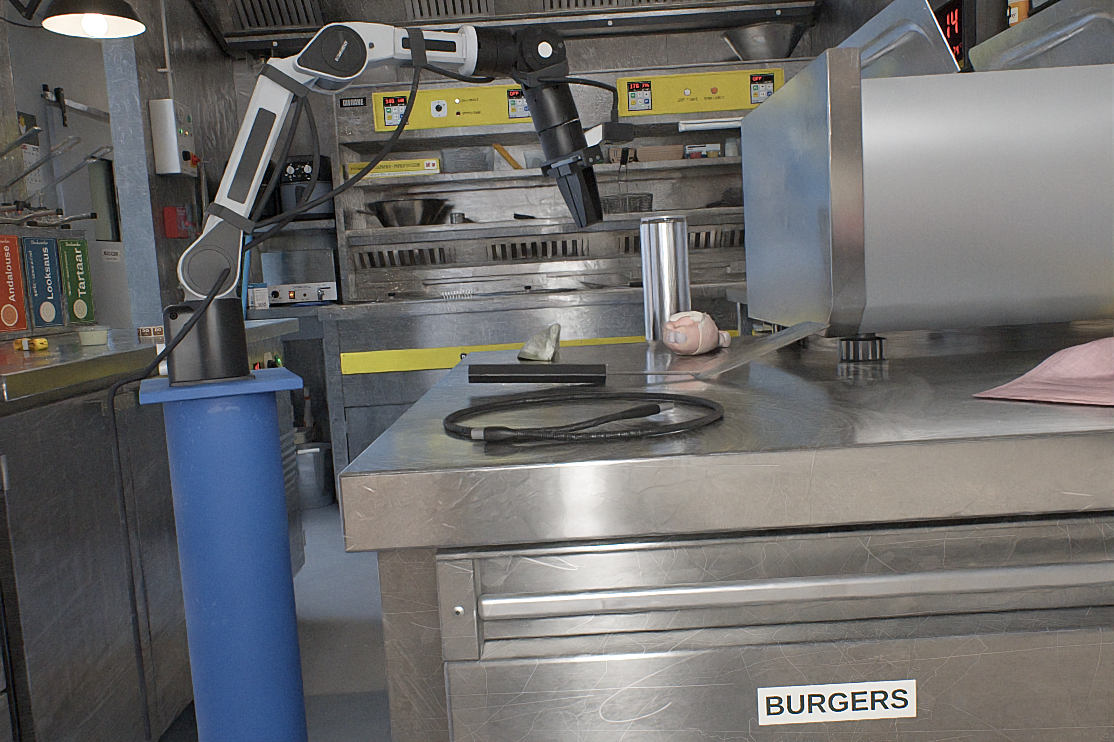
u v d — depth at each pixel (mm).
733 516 523
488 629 581
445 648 551
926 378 758
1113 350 692
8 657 1428
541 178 4751
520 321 4033
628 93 4338
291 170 4382
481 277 4534
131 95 3763
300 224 4395
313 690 2393
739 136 4822
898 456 519
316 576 3317
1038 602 577
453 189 4758
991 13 2987
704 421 602
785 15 4701
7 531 1407
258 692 1090
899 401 653
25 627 1431
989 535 573
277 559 1102
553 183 4753
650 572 576
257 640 1085
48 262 2616
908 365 847
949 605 578
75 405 1613
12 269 2444
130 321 6298
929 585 546
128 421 1803
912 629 561
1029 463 519
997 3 2983
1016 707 554
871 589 546
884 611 578
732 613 579
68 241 2751
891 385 731
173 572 1964
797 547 574
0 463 1392
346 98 4353
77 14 2724
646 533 525
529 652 560
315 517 4148
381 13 4689
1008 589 546
